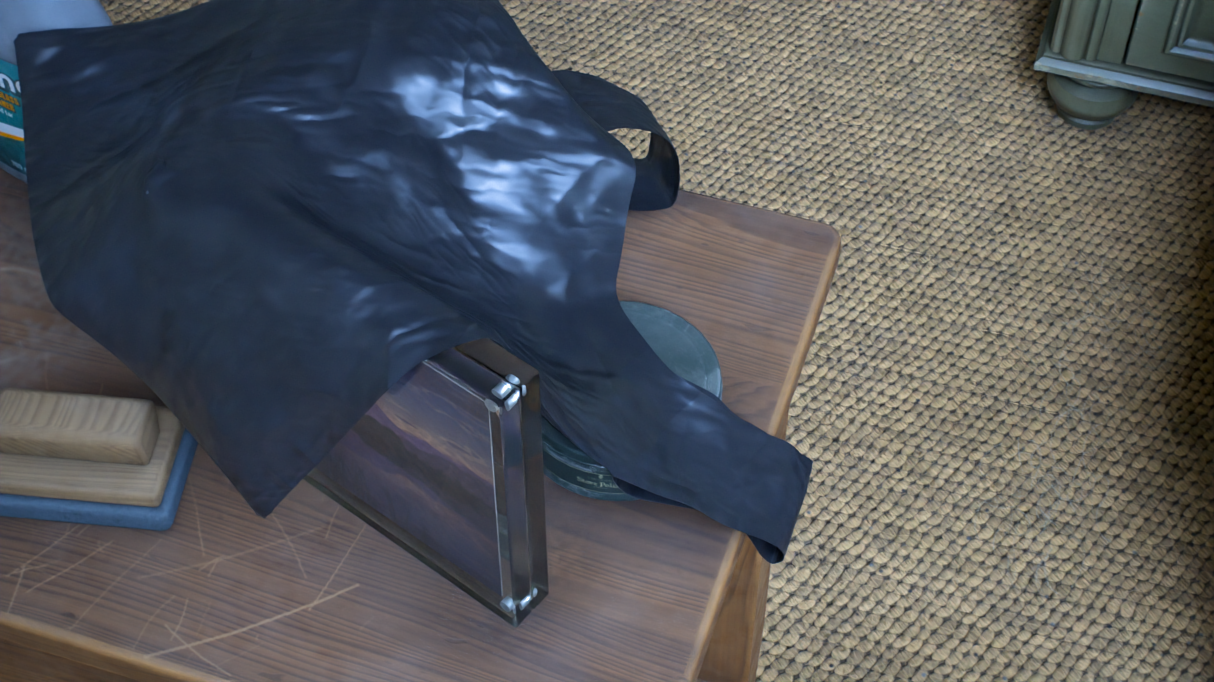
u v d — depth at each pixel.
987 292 1.821
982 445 1.703
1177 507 1.658
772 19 2.081
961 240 1.866
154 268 0.818
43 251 0.862
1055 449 1.699
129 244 0.823
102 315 0.841
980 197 1.904
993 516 1.652
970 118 1.979
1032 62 2.035
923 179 1.921
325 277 0.777
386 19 0.897
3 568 0.884
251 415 0.815
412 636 0.860
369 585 0.878
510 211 0.888
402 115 0.877
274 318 0.790
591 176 0.903
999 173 1.926
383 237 0.848
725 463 0.895
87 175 0.878
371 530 0.898
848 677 1.549
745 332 0.977
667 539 0.894
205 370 0.820
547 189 0.895
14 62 0.963
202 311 0.811
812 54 2.044
